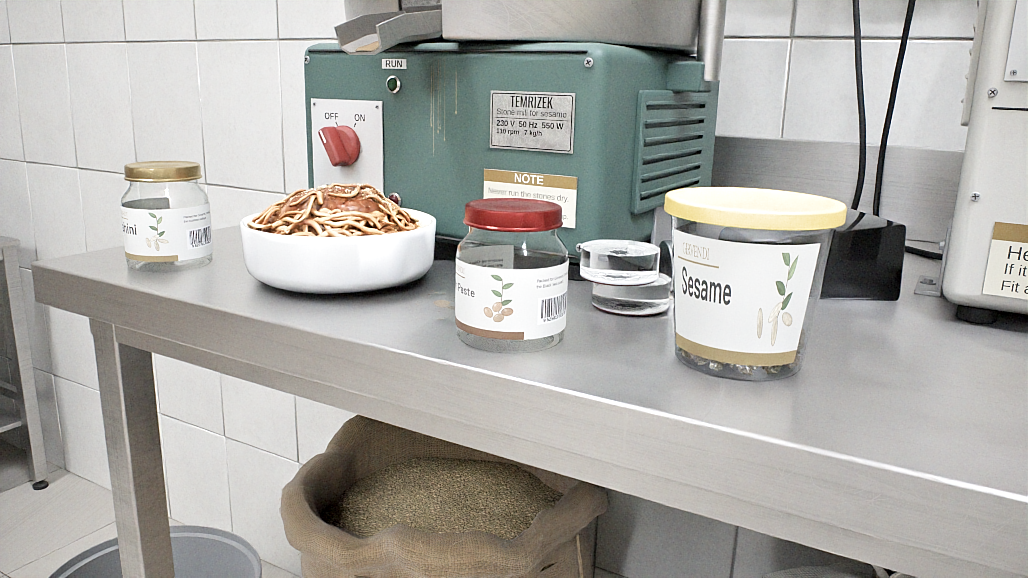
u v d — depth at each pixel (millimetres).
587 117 596
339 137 706
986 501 321
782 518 416
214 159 1425
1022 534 317
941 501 330
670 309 568
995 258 525
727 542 1068
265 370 602
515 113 624
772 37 907
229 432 1571
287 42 1279
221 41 1359
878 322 549
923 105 842
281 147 1334
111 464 743
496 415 440
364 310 545
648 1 630
